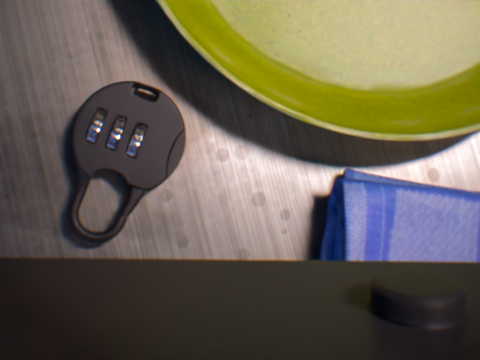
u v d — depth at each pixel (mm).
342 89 312
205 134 305
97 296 53
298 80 308
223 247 298
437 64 322
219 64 281
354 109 304
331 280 58
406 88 318
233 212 301
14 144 291
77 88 299
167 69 307
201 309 52
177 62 308
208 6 309
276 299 54
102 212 292
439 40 325
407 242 291
